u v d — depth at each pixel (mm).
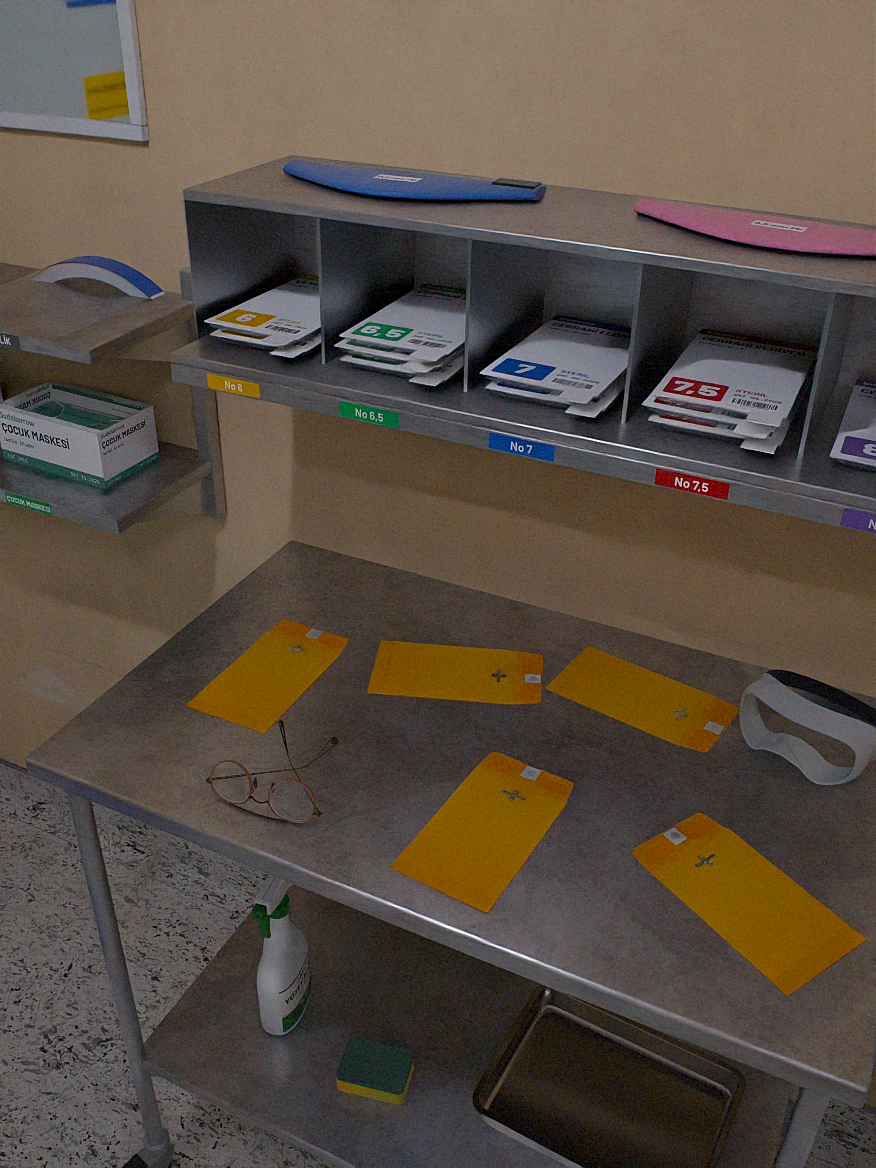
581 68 1143
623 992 948
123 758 1197
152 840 2219
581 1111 1440
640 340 1049
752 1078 1488
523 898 1037
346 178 1170
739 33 1061
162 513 1554
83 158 1486
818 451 1027
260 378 1185
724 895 1041
